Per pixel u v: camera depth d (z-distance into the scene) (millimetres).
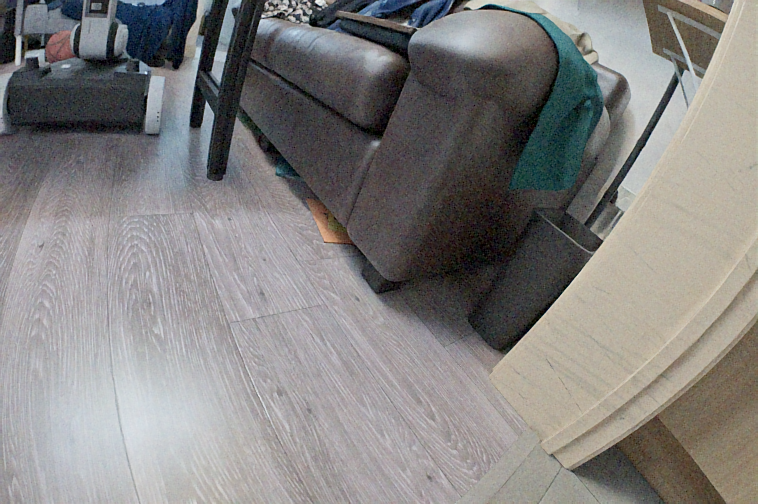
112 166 686
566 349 475
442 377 566
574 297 462
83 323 365
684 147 303
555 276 551
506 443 485
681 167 312
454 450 446
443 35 409
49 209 483
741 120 226
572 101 479
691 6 268
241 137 1139
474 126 450
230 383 408
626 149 864
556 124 497
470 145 469
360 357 538
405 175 551
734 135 240
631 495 441
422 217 544
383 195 599
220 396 387
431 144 499
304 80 717
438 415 493
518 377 549
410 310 692
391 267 609
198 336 444
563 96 459
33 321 319
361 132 657
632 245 383
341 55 601
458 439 466
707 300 291
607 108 754
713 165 273
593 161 871
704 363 296
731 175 254
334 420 425
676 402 414
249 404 396
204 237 624
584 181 937
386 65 544
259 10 579
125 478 251
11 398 231
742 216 248
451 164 487
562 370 481
